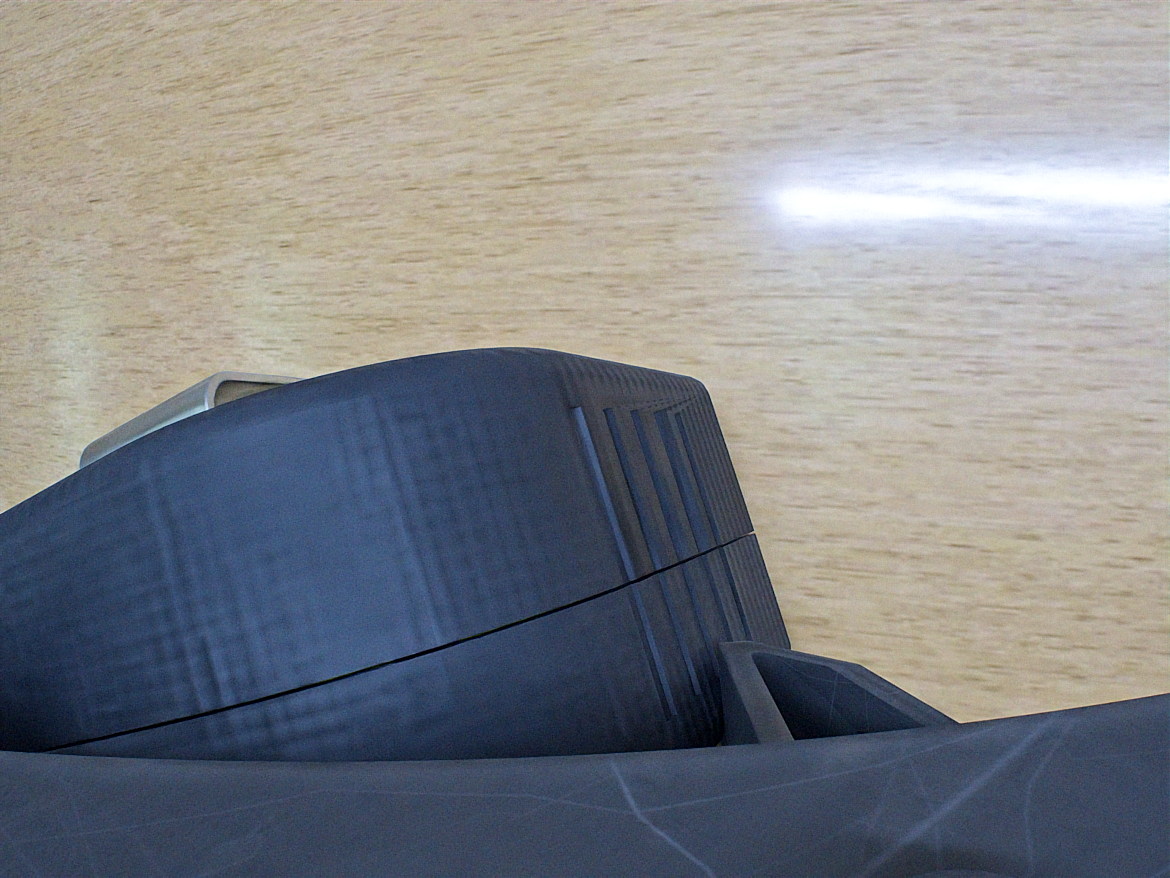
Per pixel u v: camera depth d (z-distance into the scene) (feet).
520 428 0.243
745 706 0.216
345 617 0.211
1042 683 0.368
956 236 0.385
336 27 0.527
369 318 0.512
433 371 0.233
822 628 0.408
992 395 0.379
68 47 0.644
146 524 0.219
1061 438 0.367
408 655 0.212
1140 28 0.349
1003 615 0.375
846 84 0.405
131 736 0.221
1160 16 0.345
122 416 0.601
